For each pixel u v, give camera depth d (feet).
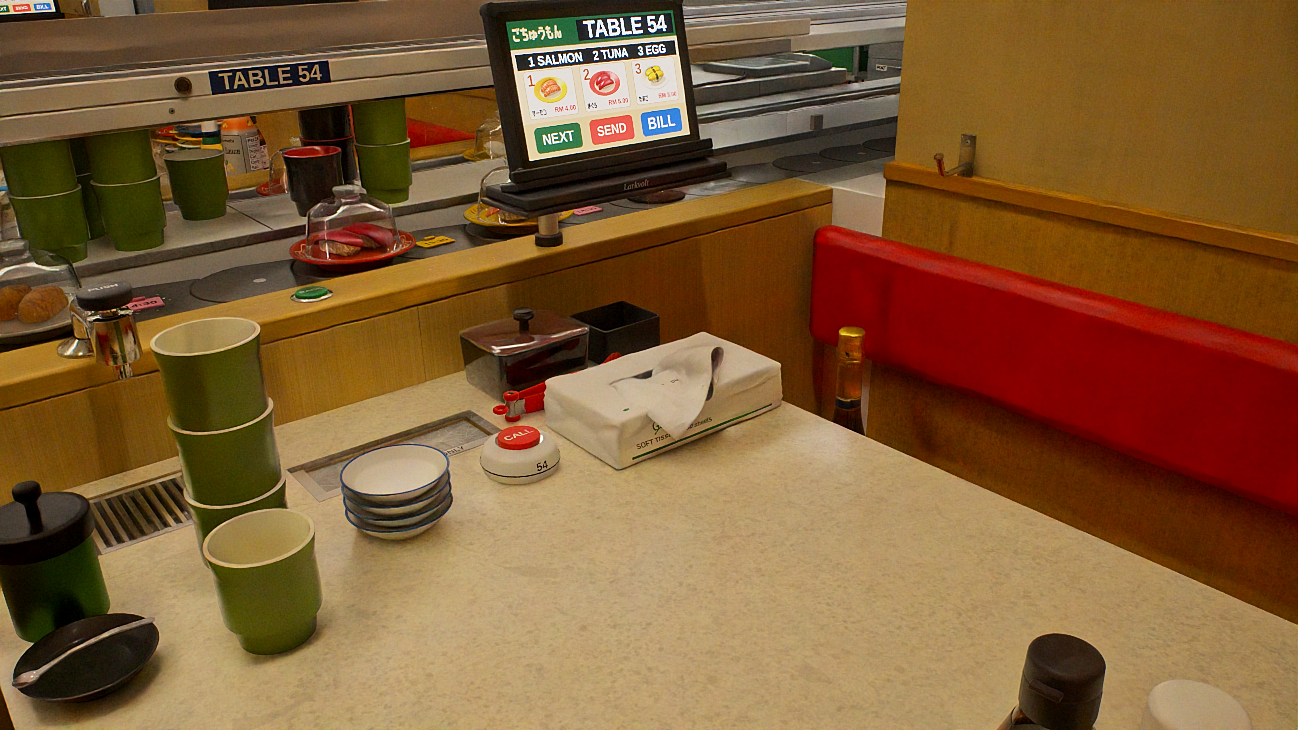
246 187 5.143
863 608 2.438
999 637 2.328
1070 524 4.286
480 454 3.197
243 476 2.401
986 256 4.264
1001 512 2.832
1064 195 3.923
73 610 2.347
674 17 3.662
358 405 3.547
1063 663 1.408
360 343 3.512
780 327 4.945
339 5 4.269
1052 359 3.950
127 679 2.156
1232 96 3.413
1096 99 3.781
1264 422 3.386
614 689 2.187
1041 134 3.990
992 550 2.658
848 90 7.912
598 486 3.000
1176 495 3.882
